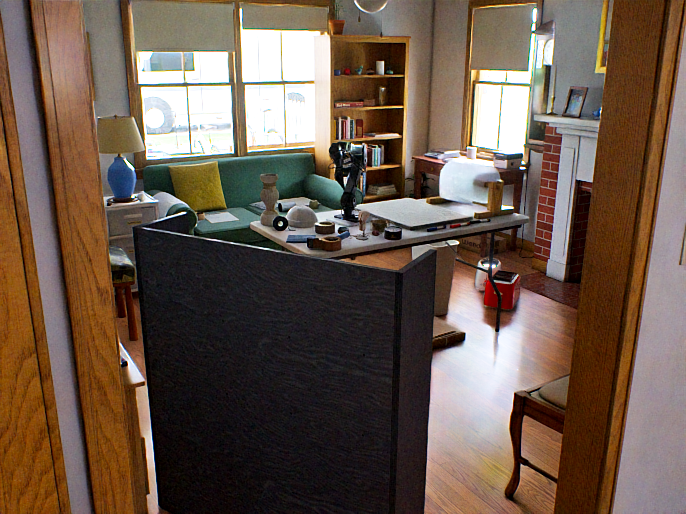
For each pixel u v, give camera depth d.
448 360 3.767
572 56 4.748
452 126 6.497
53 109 0.827
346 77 5.800
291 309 1.968
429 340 2.023
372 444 1.952
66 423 0.958
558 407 2.390
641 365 1.720
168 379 2.319
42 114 0.838
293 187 5.880
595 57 4.586
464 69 6.230
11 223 0.742
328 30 5.948
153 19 5.134
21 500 0.830
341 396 1.962
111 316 0.939
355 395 1.935
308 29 5.824
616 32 1.507
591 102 4.669
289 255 1.920
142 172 5.311
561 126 4.754
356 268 1.819
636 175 1.518
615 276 1.608
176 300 2.196
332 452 2.036
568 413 1.806
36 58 0.813
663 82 1.448
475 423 3.126
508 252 5.820
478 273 4.837
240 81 5.630
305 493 2.138
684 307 1.757
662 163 1.513
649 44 1.442
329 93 5.742
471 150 6.075
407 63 6.067
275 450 2.154
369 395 1.911
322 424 2.026
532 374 3.606
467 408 3.258
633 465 1.831
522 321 4.320
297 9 5.726
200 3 5.291
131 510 1.035
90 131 0.860
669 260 1.662
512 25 5.620
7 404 0.791
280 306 1.986
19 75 0.813
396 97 6.283
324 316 1.916
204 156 5.681
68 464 0.975
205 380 2.229
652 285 1.652
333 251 3.268
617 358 1.647
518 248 5.941
